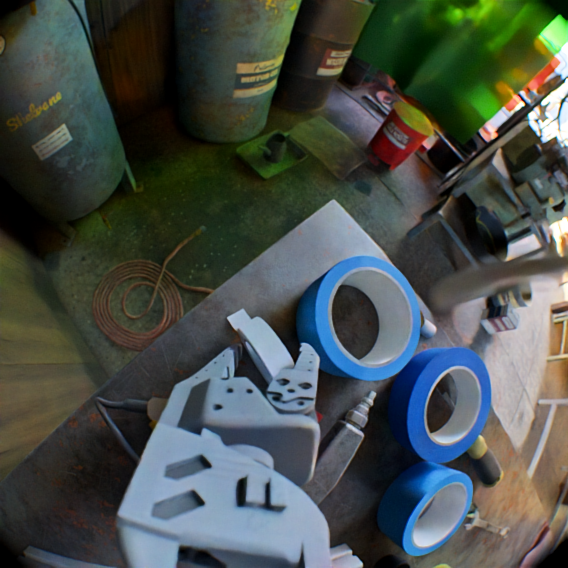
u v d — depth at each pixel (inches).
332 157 59.13
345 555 6.11
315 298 7.45
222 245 46.47
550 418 47.44
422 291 54.57
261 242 48.42
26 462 4.98
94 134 25.45
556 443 56.46
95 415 6.48
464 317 56.14
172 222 45.41
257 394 3.77
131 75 38.79
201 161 50.52
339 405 8.51
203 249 45.43
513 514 8.47
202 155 51.01
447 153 63.63
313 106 61.56
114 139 31.33
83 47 15.52
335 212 10.73
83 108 20.99
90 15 20.51
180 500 2.05
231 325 8.46
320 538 2.05
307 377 4.33
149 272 41.98
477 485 8.66
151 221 44.49
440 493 7.89
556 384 63.44
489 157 46.84
